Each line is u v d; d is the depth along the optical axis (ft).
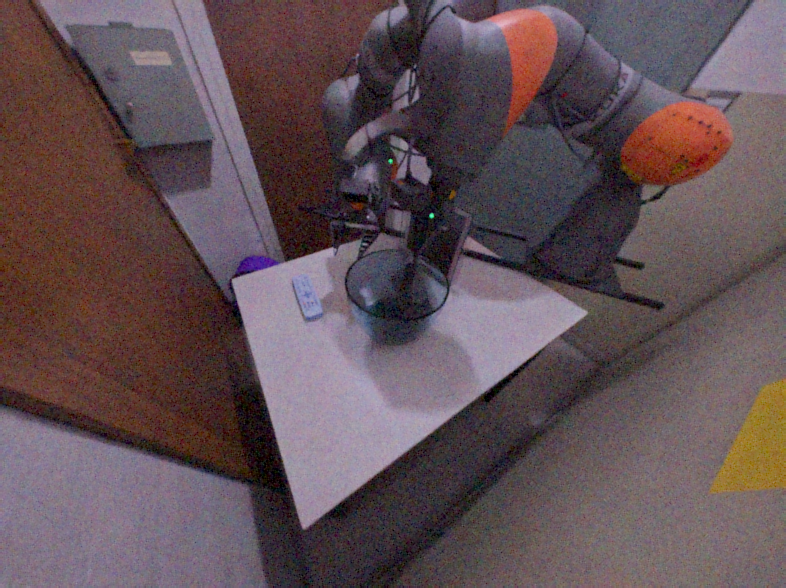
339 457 1.459
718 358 1.510
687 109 1.570
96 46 2.297
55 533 0.758
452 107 1.068
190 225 3.958
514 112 1.090
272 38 3.332
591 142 1.878
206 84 3.037
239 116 3.668
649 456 1.129
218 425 2.094
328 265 2.756
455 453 3.525
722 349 1.583
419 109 1.787
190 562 1.234
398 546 2.850
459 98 1.033
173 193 3.583
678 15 2.577
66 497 0.825
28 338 0.846
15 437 0.758
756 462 0.724
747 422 0.885
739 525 0.609
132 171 2.562
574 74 1.504
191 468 1.555
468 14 1.167
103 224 1.633
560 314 2.303
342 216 1.921
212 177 3.704
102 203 1.728
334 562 2.751
